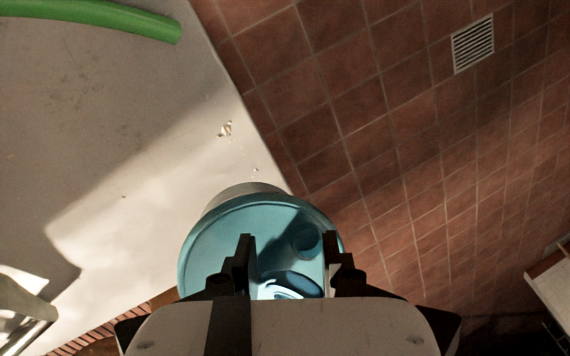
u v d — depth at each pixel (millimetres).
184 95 354
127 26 279
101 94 327
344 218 2119
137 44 313
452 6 1529
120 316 2019
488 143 2156
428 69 1690
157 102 349
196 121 374
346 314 154
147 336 150
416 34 1559
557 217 3141
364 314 154
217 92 363
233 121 387
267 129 1610
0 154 326
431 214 2386
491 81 1865
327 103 1628
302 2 1332
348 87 1613
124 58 316
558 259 3550
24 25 274
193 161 400
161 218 431
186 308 167
